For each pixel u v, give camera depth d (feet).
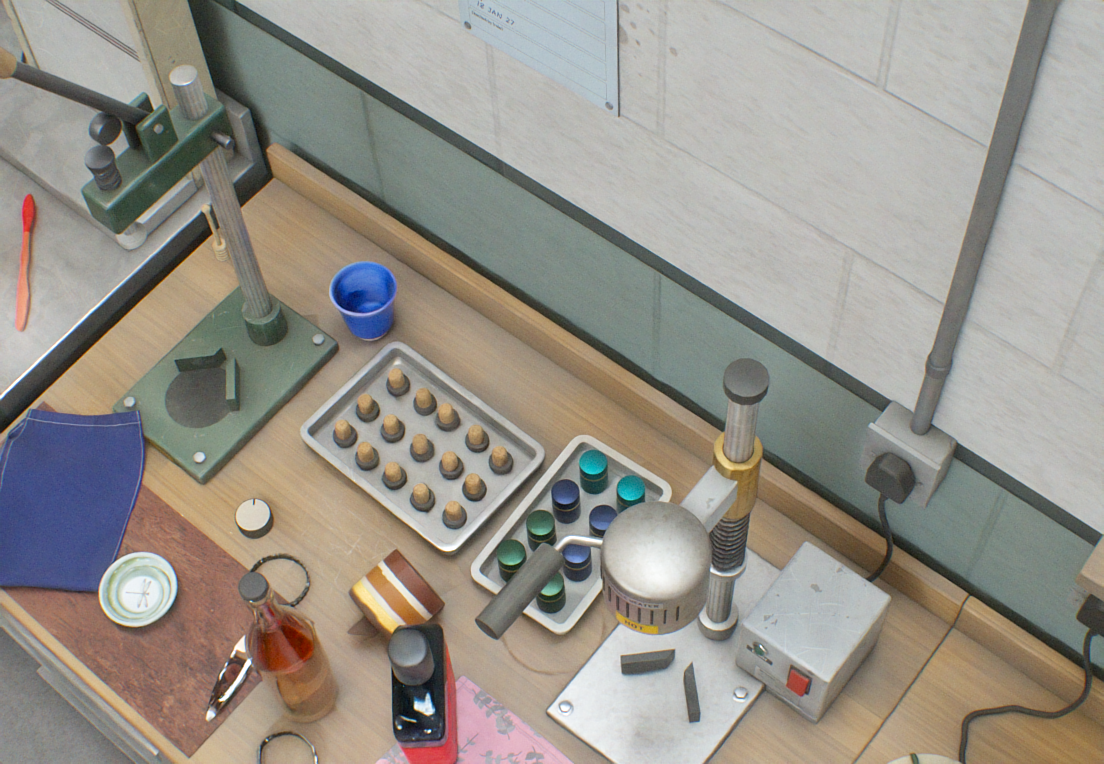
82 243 7.041
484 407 6.415
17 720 8.803
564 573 6.102
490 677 5.915
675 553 4.635
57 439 6.482
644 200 5.503
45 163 7.172
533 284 6.542
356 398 6.547
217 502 6.332
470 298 6.718
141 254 6.996
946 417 5.218
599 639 5.983
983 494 5.403
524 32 5.213
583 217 5.870
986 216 4.251
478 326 6.739
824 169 4.703
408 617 5.804
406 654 5.154
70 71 7.160
